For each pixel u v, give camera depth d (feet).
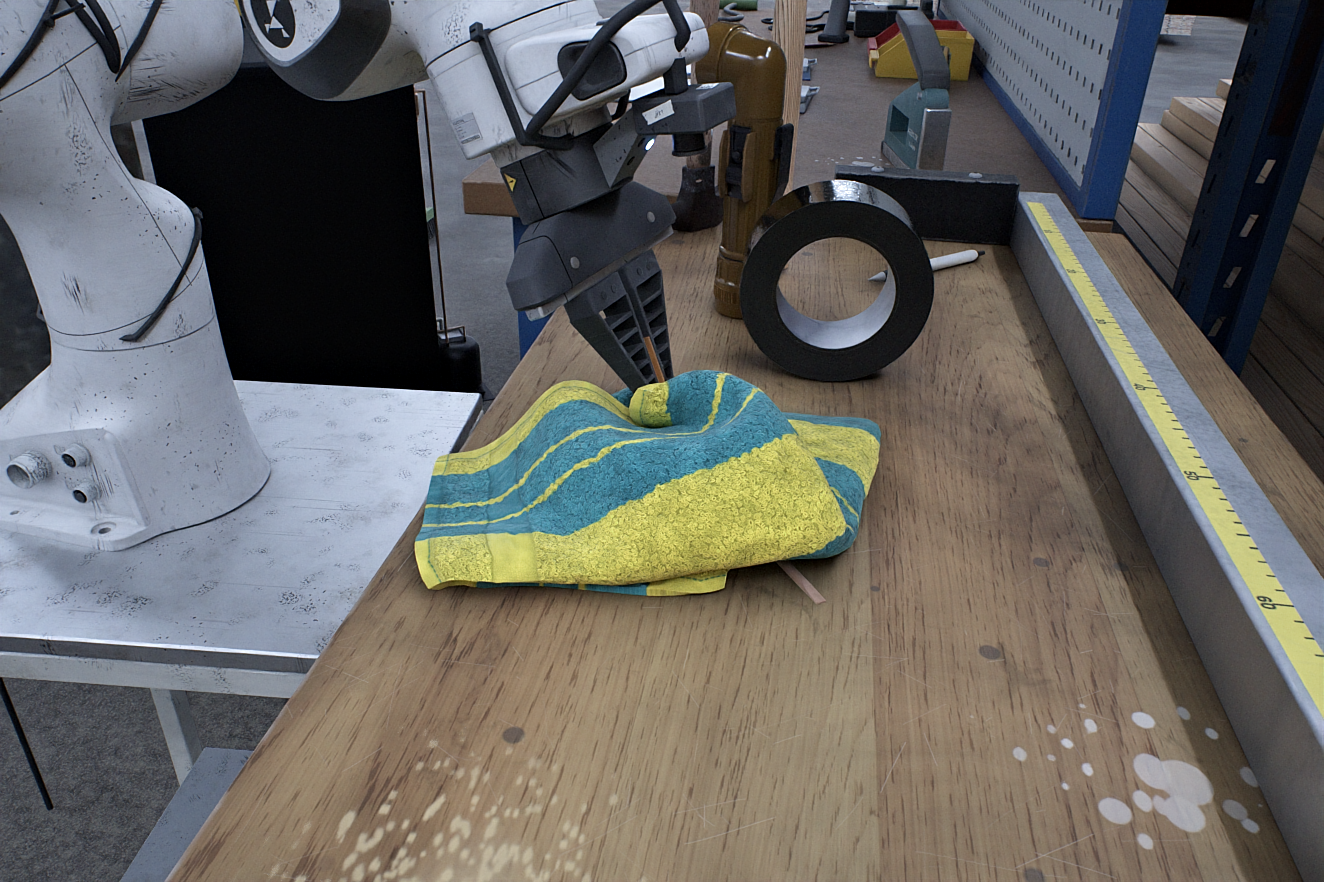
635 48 1.382
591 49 1.379
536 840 1.143
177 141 6.134
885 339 2.154
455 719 1.305
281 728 1.285
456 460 1.855
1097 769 1.252
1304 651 1.229
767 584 1.570
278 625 2.134
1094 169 3.282
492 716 1.311
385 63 1.633
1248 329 4.554
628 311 1.700
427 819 1.165
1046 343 2.431
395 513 2.518
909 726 1.310
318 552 2.367
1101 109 3.236
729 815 1.179
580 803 1.190
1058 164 3.776
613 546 1.513
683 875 1.106
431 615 1.488
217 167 6.298
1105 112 3.196
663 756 1.256
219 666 2.087
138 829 4.653
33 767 3.256
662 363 1.779
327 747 1.258
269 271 6.723
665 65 1.422
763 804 1.194
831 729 1.302
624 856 1.126
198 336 2.361
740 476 1.505
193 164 6.230
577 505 1.587
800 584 1.504
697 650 1.432
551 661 1.405
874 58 5.788
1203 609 1.436
